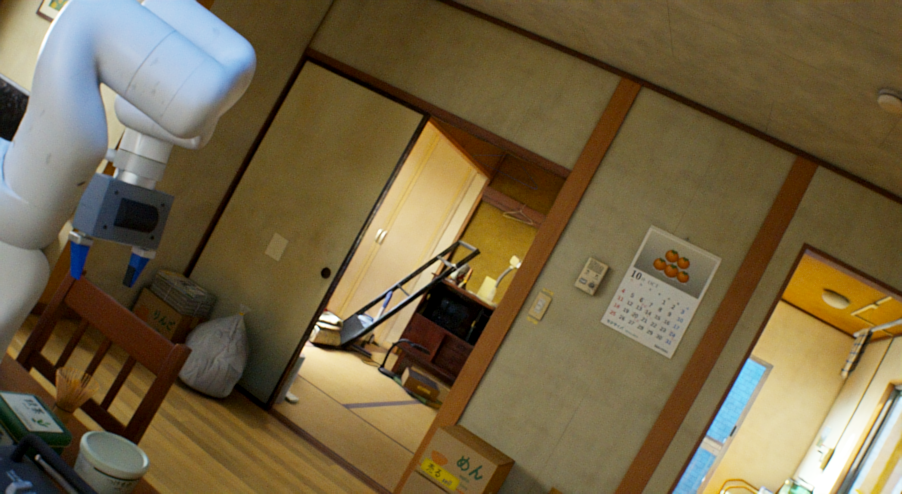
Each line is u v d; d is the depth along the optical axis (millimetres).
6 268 741
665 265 3436
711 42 2772
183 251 4161
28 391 1178
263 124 4242
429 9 4041
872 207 3178
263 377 4004
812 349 7290
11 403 986
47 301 3450
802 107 2863
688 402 3297
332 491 3394
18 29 3767
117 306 1586
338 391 5136
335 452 3925
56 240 3417
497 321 3630
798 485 5641
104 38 657
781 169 3342
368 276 7904
